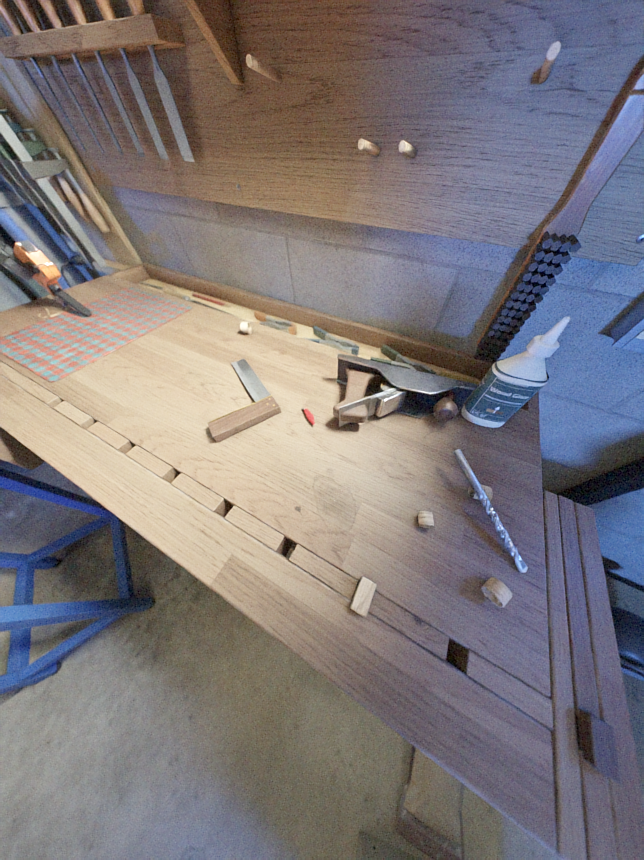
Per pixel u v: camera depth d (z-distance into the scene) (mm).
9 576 948
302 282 590
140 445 358
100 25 353
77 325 558
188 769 673
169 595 919
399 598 247
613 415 479
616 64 229
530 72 252
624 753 188
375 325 583
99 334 536
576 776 181
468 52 260
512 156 296
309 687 775
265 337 543
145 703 748
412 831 612
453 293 453
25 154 573
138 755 686
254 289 681
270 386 443
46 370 457
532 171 298
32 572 862
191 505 303
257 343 528
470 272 416
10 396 416
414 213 380
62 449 351
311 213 451
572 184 291
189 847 601
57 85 498
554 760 186
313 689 772
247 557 268
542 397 520
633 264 314
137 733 711
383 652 221
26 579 834
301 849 602
